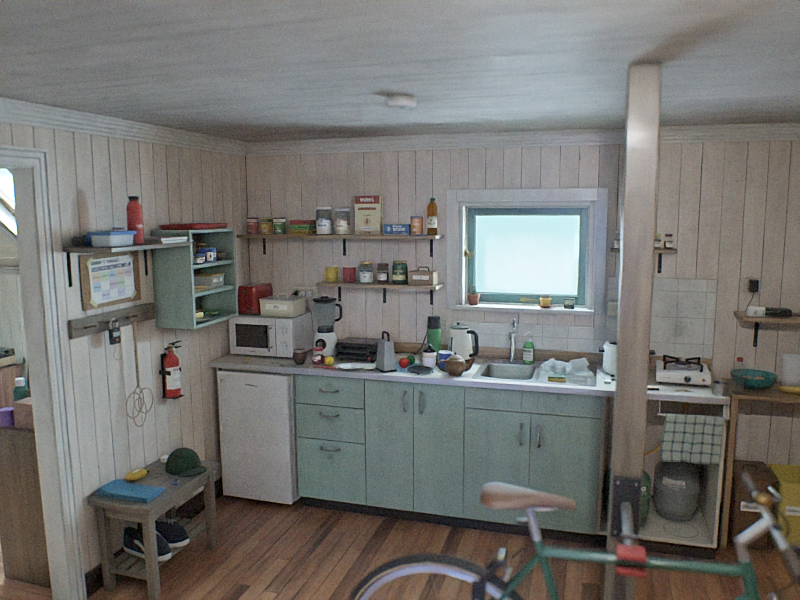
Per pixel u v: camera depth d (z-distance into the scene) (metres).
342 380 3.682
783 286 3.437
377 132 3.717
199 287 3.501
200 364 3.847
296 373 3.731
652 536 3.322
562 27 1.573
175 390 3.486
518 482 3.462
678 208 3.538
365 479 3.727
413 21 1.520
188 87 2.308
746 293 3.495
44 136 2.683
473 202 3.862
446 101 2.662
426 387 3.540
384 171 3.995
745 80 2.209
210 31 1.587
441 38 1.676
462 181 3.864
